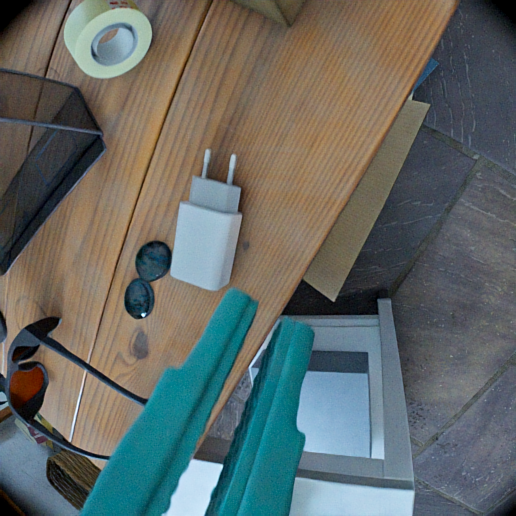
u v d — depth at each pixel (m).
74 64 0.230
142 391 0.287
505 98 0.699
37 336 0.255
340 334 0.766
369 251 0.910
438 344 0.900
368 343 0.747
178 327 0.253
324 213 0.193
